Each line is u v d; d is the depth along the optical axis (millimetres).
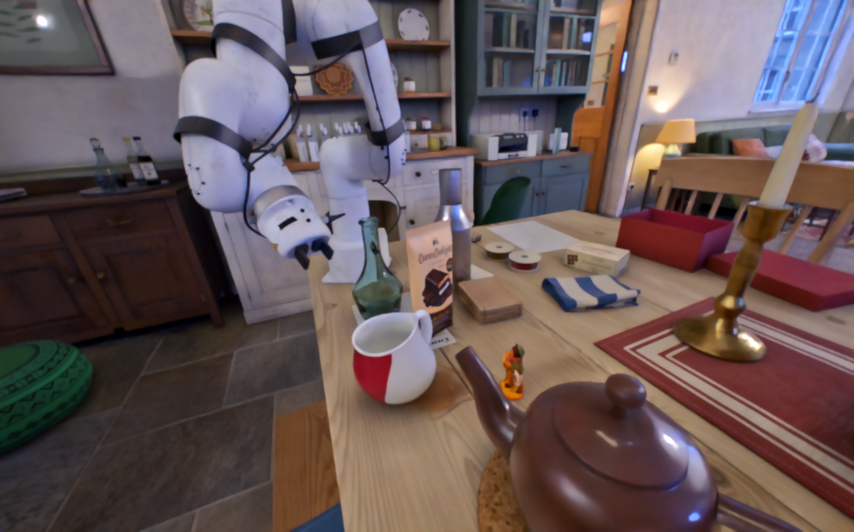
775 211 349
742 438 306
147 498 1016
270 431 1221
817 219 3126
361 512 266
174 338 1820
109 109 1704
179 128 348
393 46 1967
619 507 168
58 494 1042
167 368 1591
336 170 590
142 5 1611
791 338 434
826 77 4235
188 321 1982
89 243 1520
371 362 319
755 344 406
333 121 2090
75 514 983
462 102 2258
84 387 1391
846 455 287
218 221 1659
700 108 3433
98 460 1145
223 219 1664
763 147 3251
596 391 217
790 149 333
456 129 2415
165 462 1126
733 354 398
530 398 366
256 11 371
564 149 2610
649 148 3344
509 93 2163
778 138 3577
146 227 1581
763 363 395
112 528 942
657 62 2984
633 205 3580
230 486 1038
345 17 416
